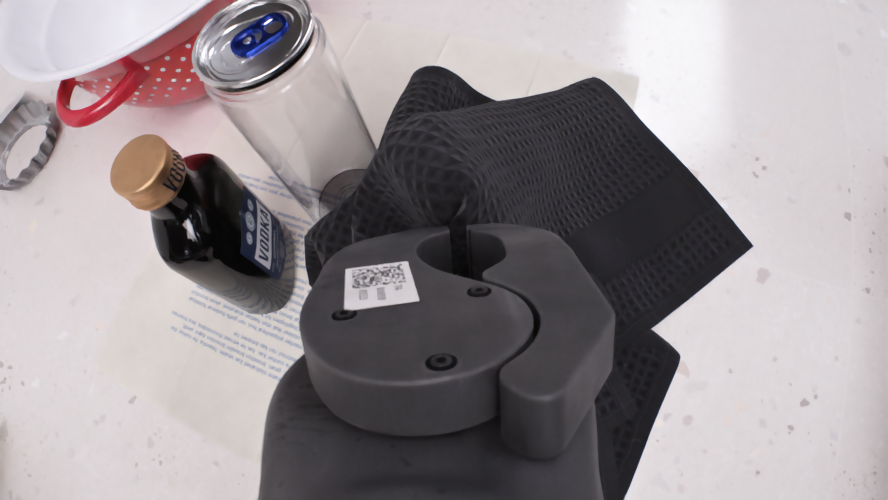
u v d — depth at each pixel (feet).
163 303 1.091
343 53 1.293
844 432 0.806
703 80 1.133
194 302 1.081
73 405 1.025
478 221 0.660
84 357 1.067
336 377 0.270
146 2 1.410
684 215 1.005
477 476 0.235
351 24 1.331
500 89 1.186
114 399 1.020
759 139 1.058
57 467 0.973
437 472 0.241
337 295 0.365
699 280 0.952
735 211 1.004
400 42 1.281
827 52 1.127
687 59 1.161
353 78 1.255
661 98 1.127
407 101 0.982
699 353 0.911
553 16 1.257
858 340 0.864
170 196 0.691
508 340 0.285
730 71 1.134
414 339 0.295
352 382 0.263
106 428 0.996
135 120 1.319
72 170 1.290
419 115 0.707
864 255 0.925
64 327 1.104
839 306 0.896
